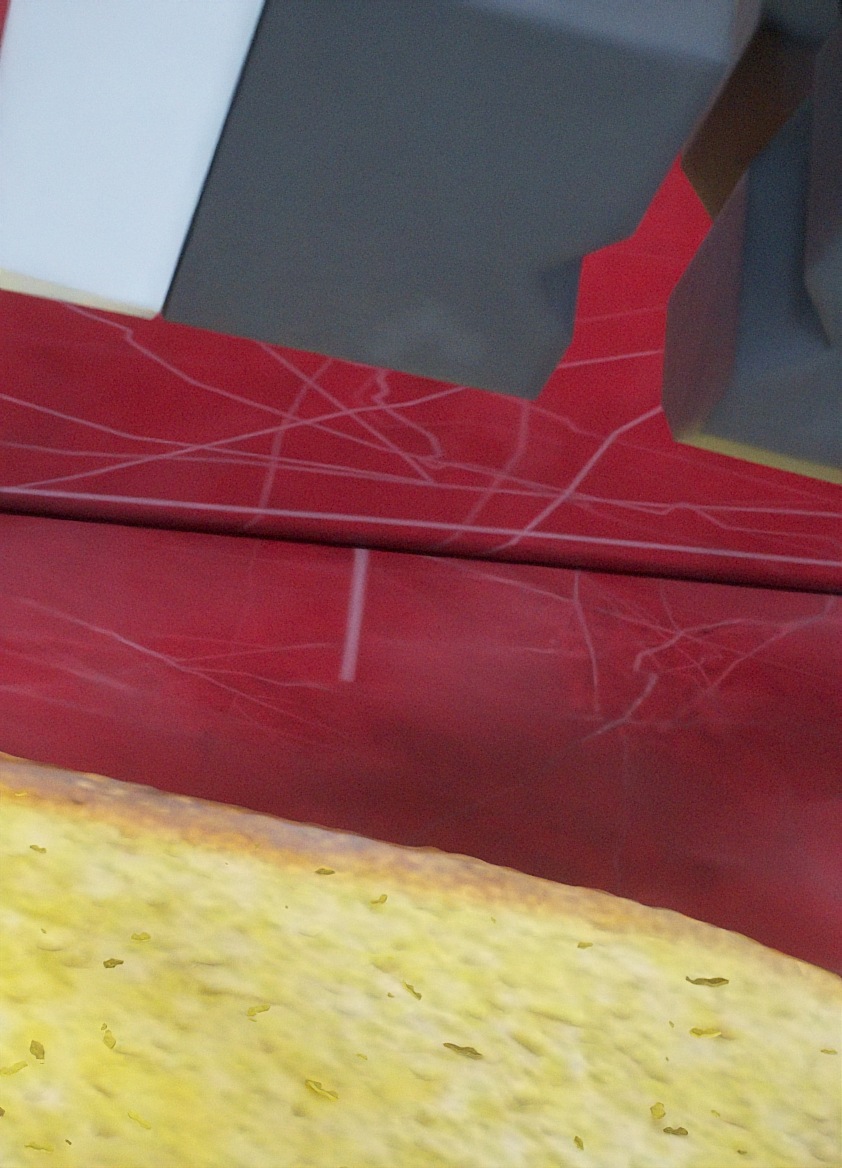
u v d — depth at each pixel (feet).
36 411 0.881
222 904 0.595
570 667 0.898
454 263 0.211
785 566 0.994
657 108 0.193
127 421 0.892
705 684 0.912
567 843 0.788
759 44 0.239
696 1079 0.579
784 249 0.224
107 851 0.601
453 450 0.932
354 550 0.941
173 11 0.188
